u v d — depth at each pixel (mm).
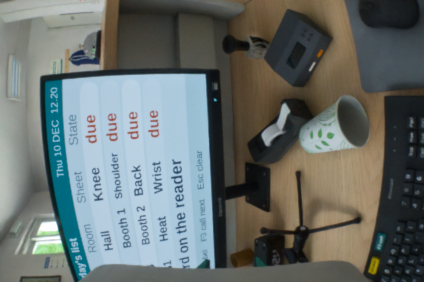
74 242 375
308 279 52
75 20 3592
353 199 361
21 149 3262
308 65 401
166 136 438
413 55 231
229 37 456
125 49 567
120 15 550
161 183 440
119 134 403
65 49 3857
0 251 1668
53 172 357
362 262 332
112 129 397
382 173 290
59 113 356
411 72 240
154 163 432
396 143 267
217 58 674
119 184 408
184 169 457
